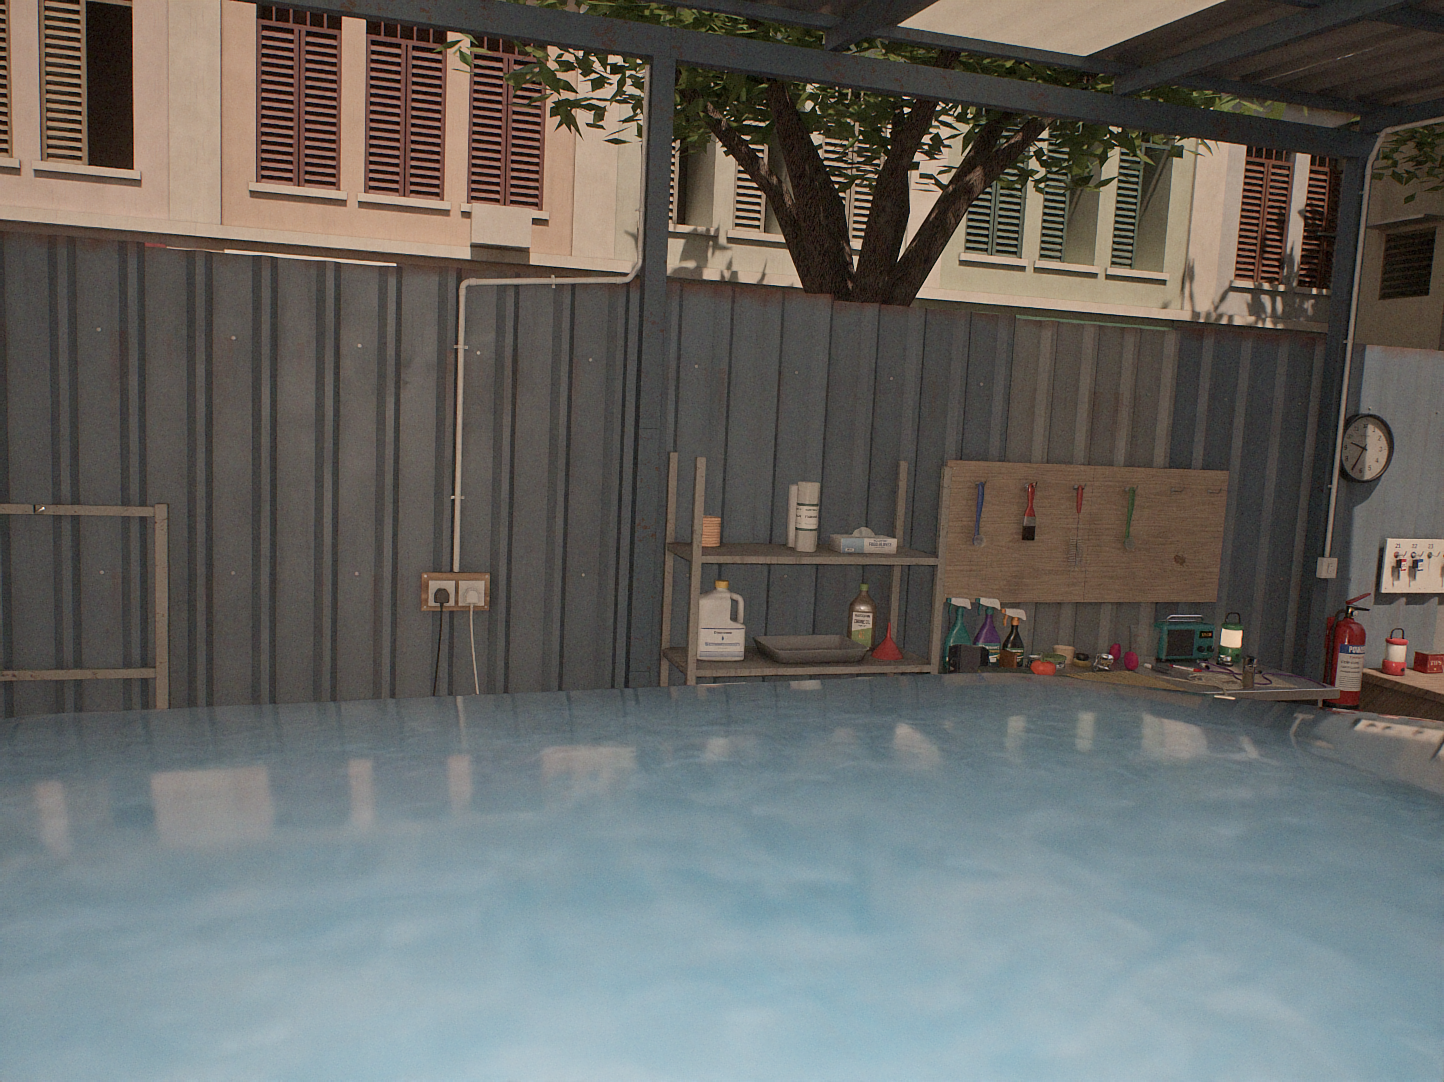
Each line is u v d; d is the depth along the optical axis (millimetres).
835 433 4380
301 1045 454
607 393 4097
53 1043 451
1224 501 4899
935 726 954
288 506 3832
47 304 3555
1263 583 5038
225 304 3701
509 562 4062
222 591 3804
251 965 516
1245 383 4884
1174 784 807
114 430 3652
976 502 4548
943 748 886
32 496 3607
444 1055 450
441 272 3880
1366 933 579
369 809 719
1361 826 732
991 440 4576
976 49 4204
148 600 3741
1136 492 4763
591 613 4184
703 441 4228
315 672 3917
